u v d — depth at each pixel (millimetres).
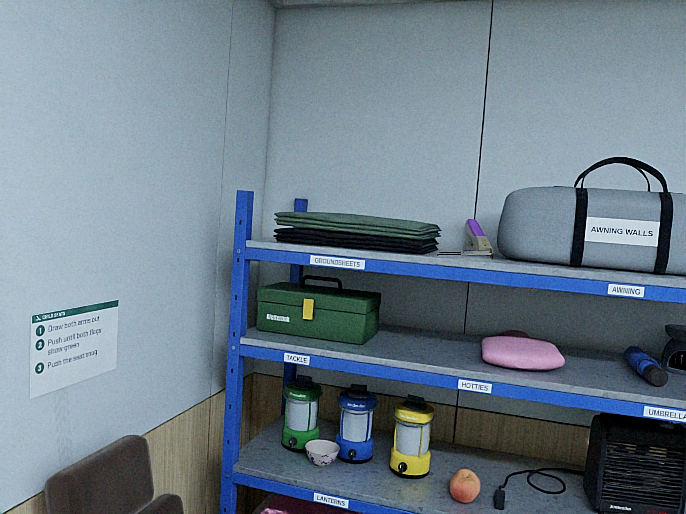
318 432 1619
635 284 1152
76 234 1067
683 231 1221
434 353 1417
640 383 1253
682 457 1289
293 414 1584
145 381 1329
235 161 1666
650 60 1510
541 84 1602
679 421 1139
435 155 1706
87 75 1052
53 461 1057
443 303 1724
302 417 1580
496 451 1686
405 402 1499
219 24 1499
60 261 1033
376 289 1787
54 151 993
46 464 1040
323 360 1374
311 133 1824
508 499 1327
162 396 1404
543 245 1316
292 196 1857
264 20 1759
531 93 1611
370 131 1764
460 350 1472
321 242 1415
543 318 1637
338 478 1441
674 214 1224
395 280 1766
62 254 1036
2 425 934
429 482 1453
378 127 1756
